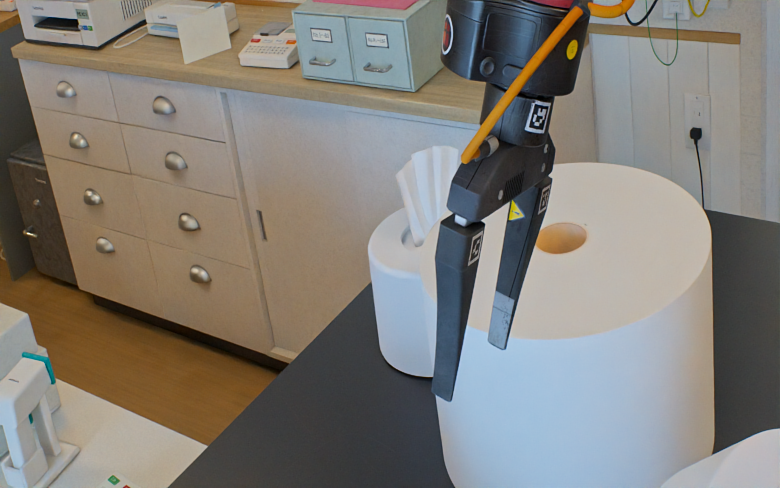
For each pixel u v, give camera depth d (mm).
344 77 2633
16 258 4164
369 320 1759
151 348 3578
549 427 1222
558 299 1237
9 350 1794
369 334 1726
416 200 1601
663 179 1421
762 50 2384
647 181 1425
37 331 3816
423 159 1582
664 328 1195
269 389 1654
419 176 1591
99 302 3874
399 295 1565
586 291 1239
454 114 2414
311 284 3024
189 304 3415
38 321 3874
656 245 1292
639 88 2620
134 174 3335
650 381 1209
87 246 3680
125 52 3207
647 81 2599
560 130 2572
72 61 3290
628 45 2596
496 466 1285
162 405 3295
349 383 1627
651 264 1260
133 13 3364
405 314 1572
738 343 1529
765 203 2519
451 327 763
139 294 3584
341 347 1711
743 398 1431
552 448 1232
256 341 3259
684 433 1268
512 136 751
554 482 1250
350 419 1555
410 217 1605
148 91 3128
